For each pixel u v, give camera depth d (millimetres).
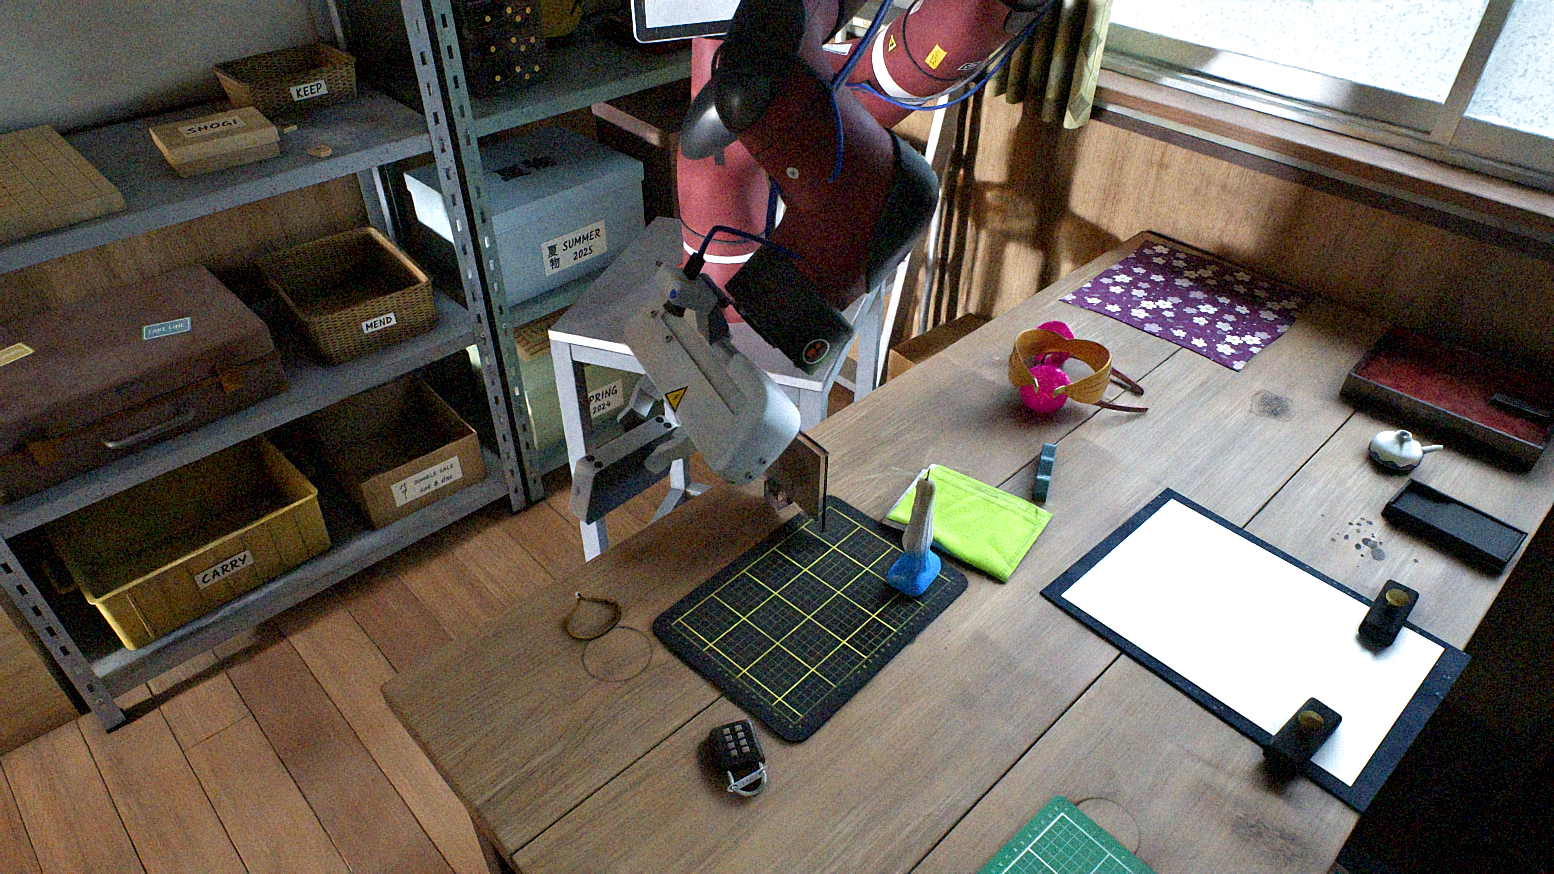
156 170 1527
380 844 1603
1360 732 947
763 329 727
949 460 1271
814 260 724
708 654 1014
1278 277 1673
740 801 886
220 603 1865
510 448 2121
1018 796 893
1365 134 1546
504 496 2275
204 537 2009
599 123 2284
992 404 1369
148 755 1728
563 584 1093
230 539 1807
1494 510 1208
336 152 1591
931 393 1389
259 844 1600
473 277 1855
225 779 1692
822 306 712
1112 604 1073
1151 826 872
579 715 957
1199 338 1510
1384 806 1678
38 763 1713
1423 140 1510
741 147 1271
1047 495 1204
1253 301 1601
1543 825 1429
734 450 708
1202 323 1545
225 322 1672
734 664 1004
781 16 681
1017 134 1930
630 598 1077
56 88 1608
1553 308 1401
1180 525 1174
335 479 2157
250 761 1721
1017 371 1333
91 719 1785
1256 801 892
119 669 1751
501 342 1972
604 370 2258
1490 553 1120
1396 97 1535
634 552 1133
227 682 1853
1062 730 950
